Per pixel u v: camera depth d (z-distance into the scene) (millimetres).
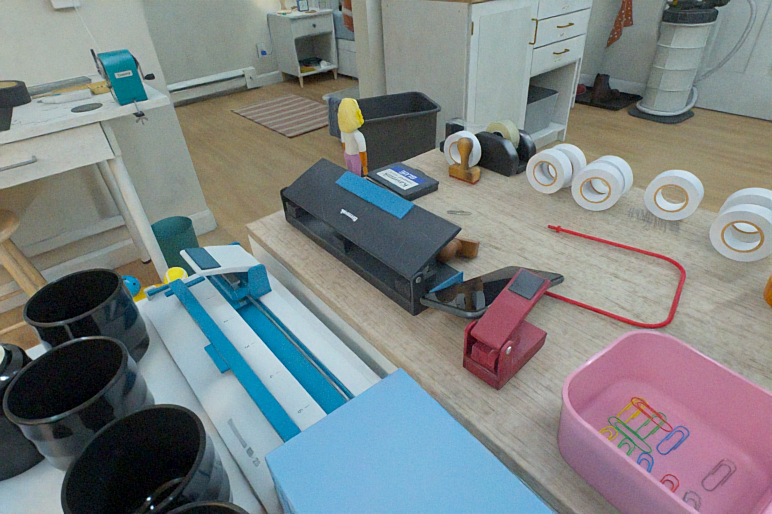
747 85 2756
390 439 214
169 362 428
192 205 1988
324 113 3388
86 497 260
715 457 298
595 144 2622
